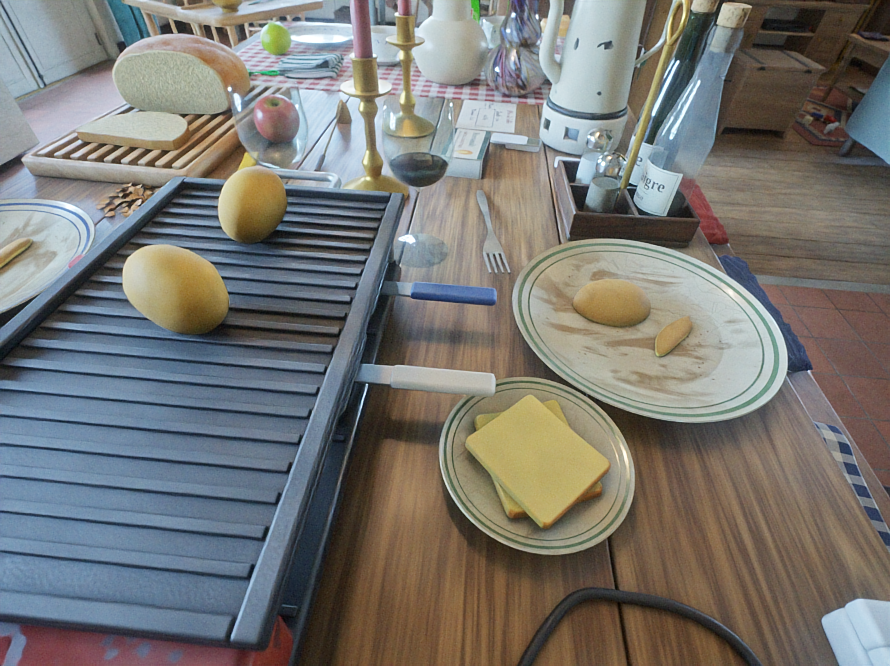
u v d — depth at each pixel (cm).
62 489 21.6
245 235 33.7
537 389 37.3
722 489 33.2
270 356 28.0
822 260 187.5
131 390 25.8
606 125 70.6
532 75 88.9
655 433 36.4
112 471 22.3
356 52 50.6
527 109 89.5
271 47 107.4
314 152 72.0
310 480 21.5
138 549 19.8
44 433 23.7
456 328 44.3
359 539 29.8
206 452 23.2
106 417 24.2
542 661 25.4
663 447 35.5
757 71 258.5
